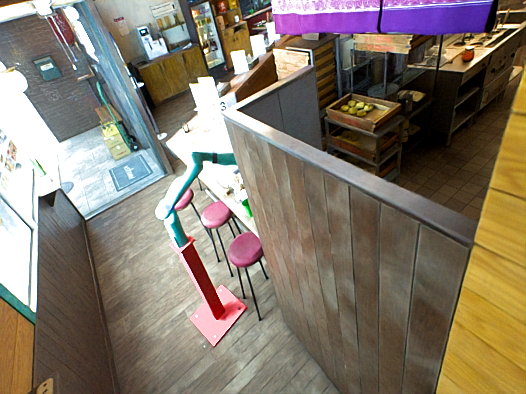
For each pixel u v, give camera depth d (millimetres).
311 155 919
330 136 3070
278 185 1207
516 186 463
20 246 2155
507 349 625
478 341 681
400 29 1869
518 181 457
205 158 1704
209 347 2342
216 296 2399
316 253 1203
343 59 3060
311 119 1675
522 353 600
